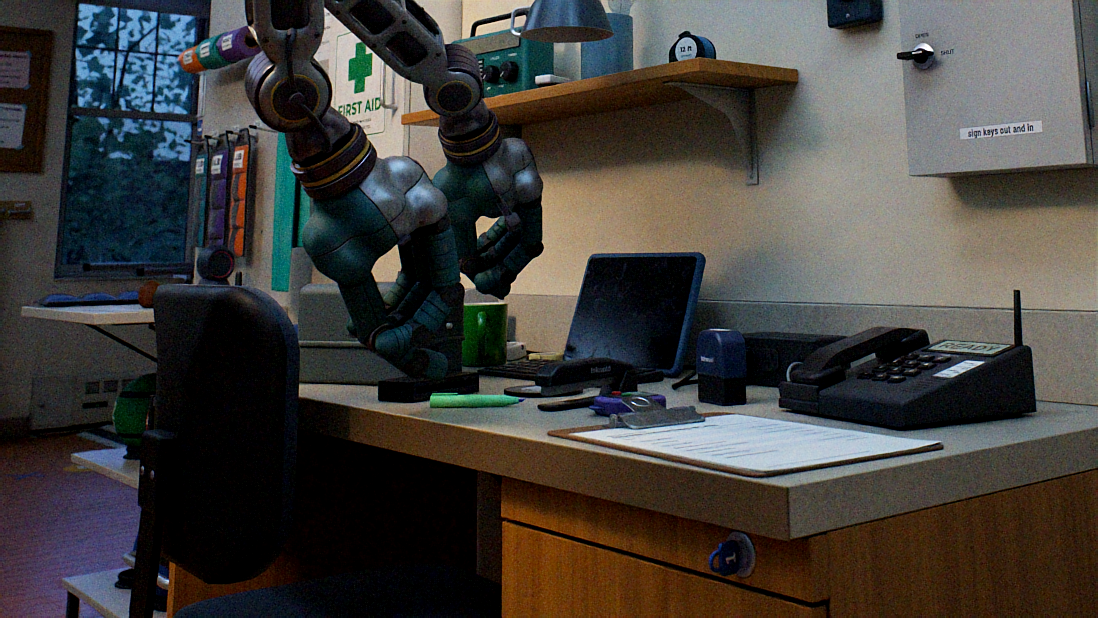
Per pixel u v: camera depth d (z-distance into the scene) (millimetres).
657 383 1637
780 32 1805
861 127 1665
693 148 1922
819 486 930
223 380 1429
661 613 1027
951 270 1527
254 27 1183
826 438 1109
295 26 1203
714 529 992
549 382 1360
